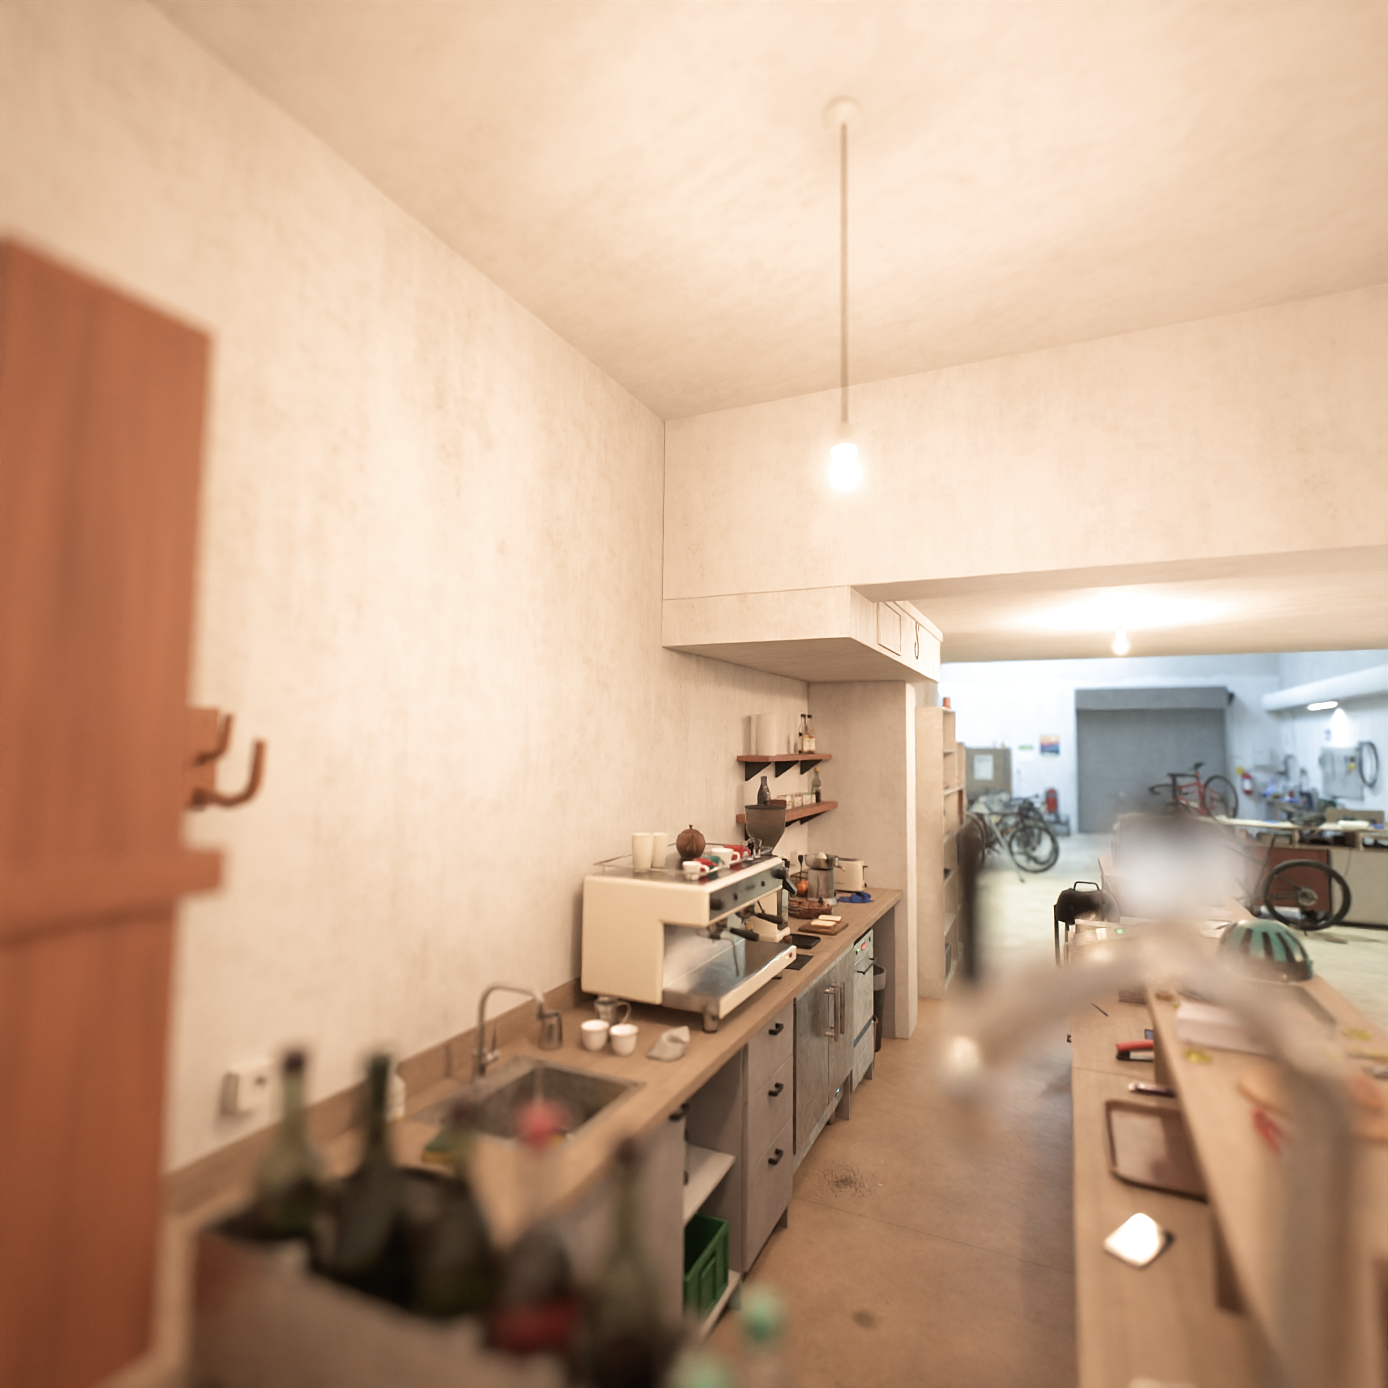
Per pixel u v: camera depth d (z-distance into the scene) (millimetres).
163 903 836
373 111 1724
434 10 1484
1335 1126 382
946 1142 3541
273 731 1674
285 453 1714
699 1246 2458
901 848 4864
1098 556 2608
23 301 743
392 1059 765
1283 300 2416
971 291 2385
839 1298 2539
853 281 2340
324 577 1799
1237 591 3689
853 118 1701
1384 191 1939
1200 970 411
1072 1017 438
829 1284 2604
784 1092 2845
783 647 3302
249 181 1651
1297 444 2392
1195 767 10607
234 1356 745
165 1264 971
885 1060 4451
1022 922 7954
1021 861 12129
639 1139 642
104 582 801
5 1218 716
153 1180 832
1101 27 1505
